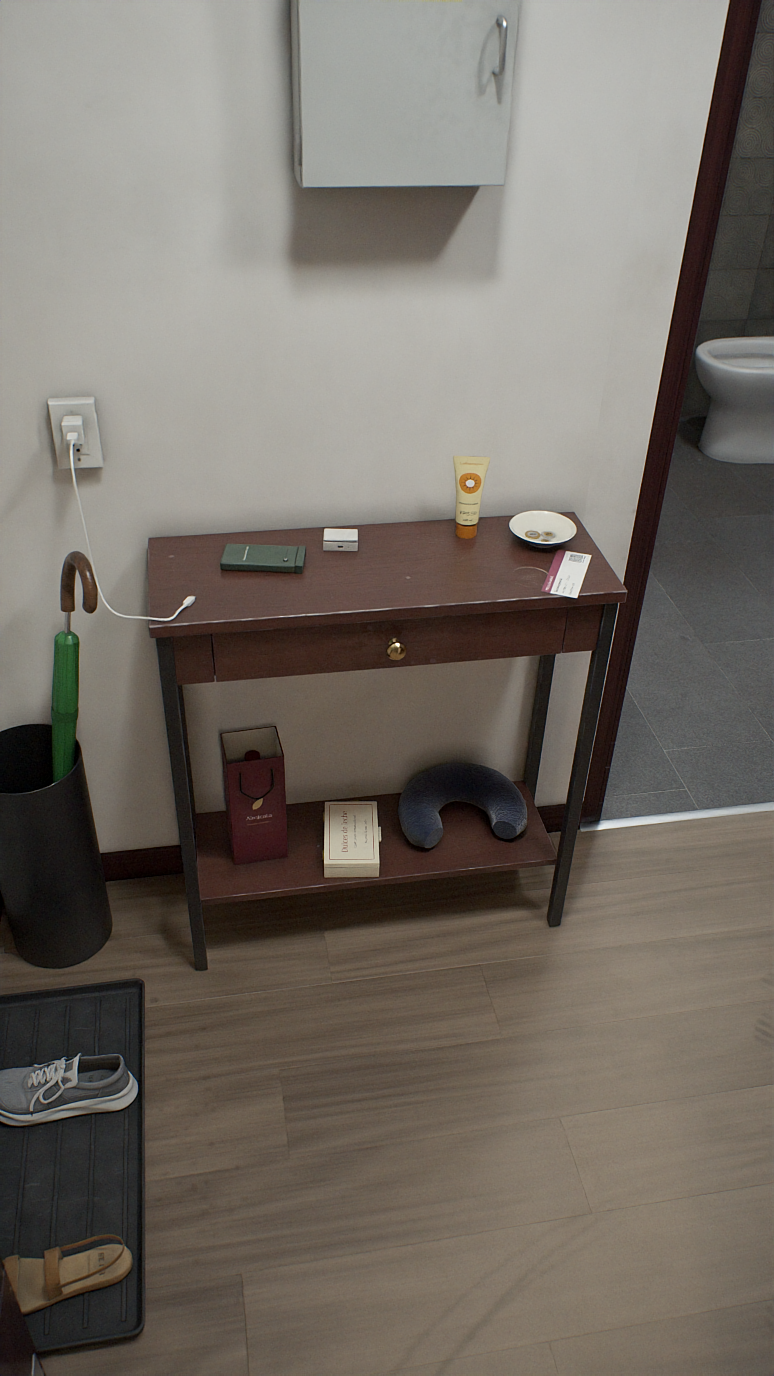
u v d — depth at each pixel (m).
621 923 2.346
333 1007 2.152
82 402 1.751
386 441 1.907
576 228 1.746
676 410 1.984
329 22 1.430
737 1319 1.704
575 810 2.128
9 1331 1.331
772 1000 2.194
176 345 1.743
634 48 1.605
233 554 1.852
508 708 2.325
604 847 2.530
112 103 1.527
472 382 1.871
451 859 2.226
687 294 1.856
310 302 1.741
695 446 4.356
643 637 3.240
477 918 2.346
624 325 1.858
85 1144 1.903
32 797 1.934
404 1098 1.996
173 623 1.706
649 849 2.528
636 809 2.637
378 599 1.779
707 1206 1.848
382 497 1.971
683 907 2.388
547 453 1.978
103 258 1.646
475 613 1.795
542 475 2.003
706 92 1.659
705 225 1.791
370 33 1.446
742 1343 1.676
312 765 2.322
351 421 1.874
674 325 1.885
